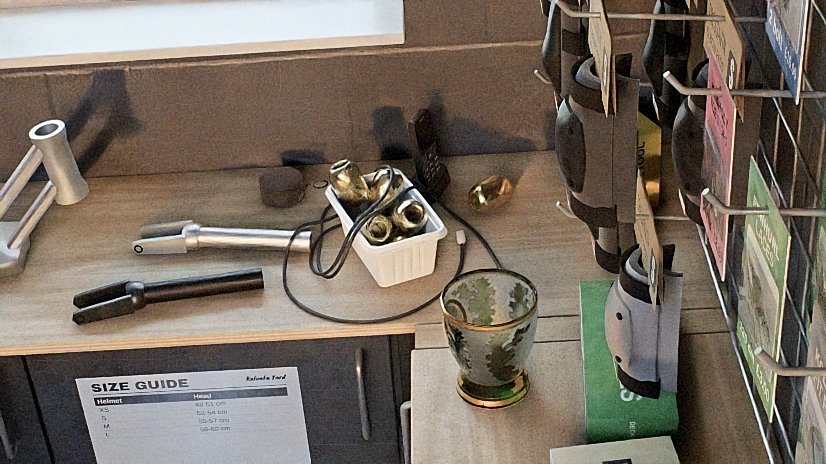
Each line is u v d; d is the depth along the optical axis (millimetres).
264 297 1874
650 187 1963
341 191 1915
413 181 2029
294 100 2095
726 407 1632
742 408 1629
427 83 2080
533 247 1929
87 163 2155
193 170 2163
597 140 1260
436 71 2069
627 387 1470
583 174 1285
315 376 1882
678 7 1446
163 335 1819
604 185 1285
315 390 1895
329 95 2091
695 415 1625
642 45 2047
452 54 2054
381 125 2120
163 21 2102
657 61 1496
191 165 2158
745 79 1301
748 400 1640
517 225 1976
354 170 1911
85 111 2104
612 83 1212
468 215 2006
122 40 2057
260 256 1955
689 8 1460
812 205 1372
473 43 2044
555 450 1484
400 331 1813
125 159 2152
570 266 1886
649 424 1541
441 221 1998
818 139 1335
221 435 1940
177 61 2058
